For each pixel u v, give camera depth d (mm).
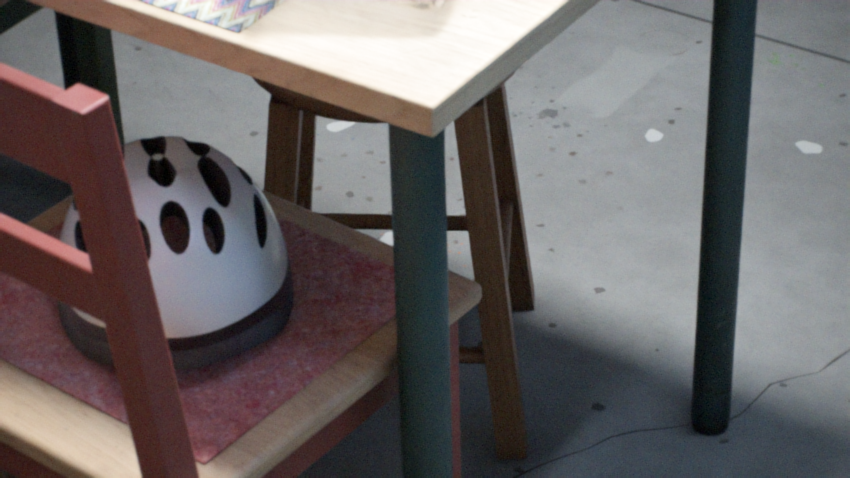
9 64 3206
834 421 2519
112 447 1805
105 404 1846
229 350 1853
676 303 2705
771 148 2981
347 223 2638
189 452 1730
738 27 2205
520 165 2961
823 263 2766
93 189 1544
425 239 1793
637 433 2509
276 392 1854
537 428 2520
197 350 1835
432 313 1836
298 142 2314
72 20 2769
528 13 1779
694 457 2474
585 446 2493
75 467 1790
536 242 2816
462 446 2497
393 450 2494
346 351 1897
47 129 1548
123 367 1660
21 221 2880
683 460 2470
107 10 1818
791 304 2699
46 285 1679
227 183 1893
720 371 2450
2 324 1939
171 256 1815
